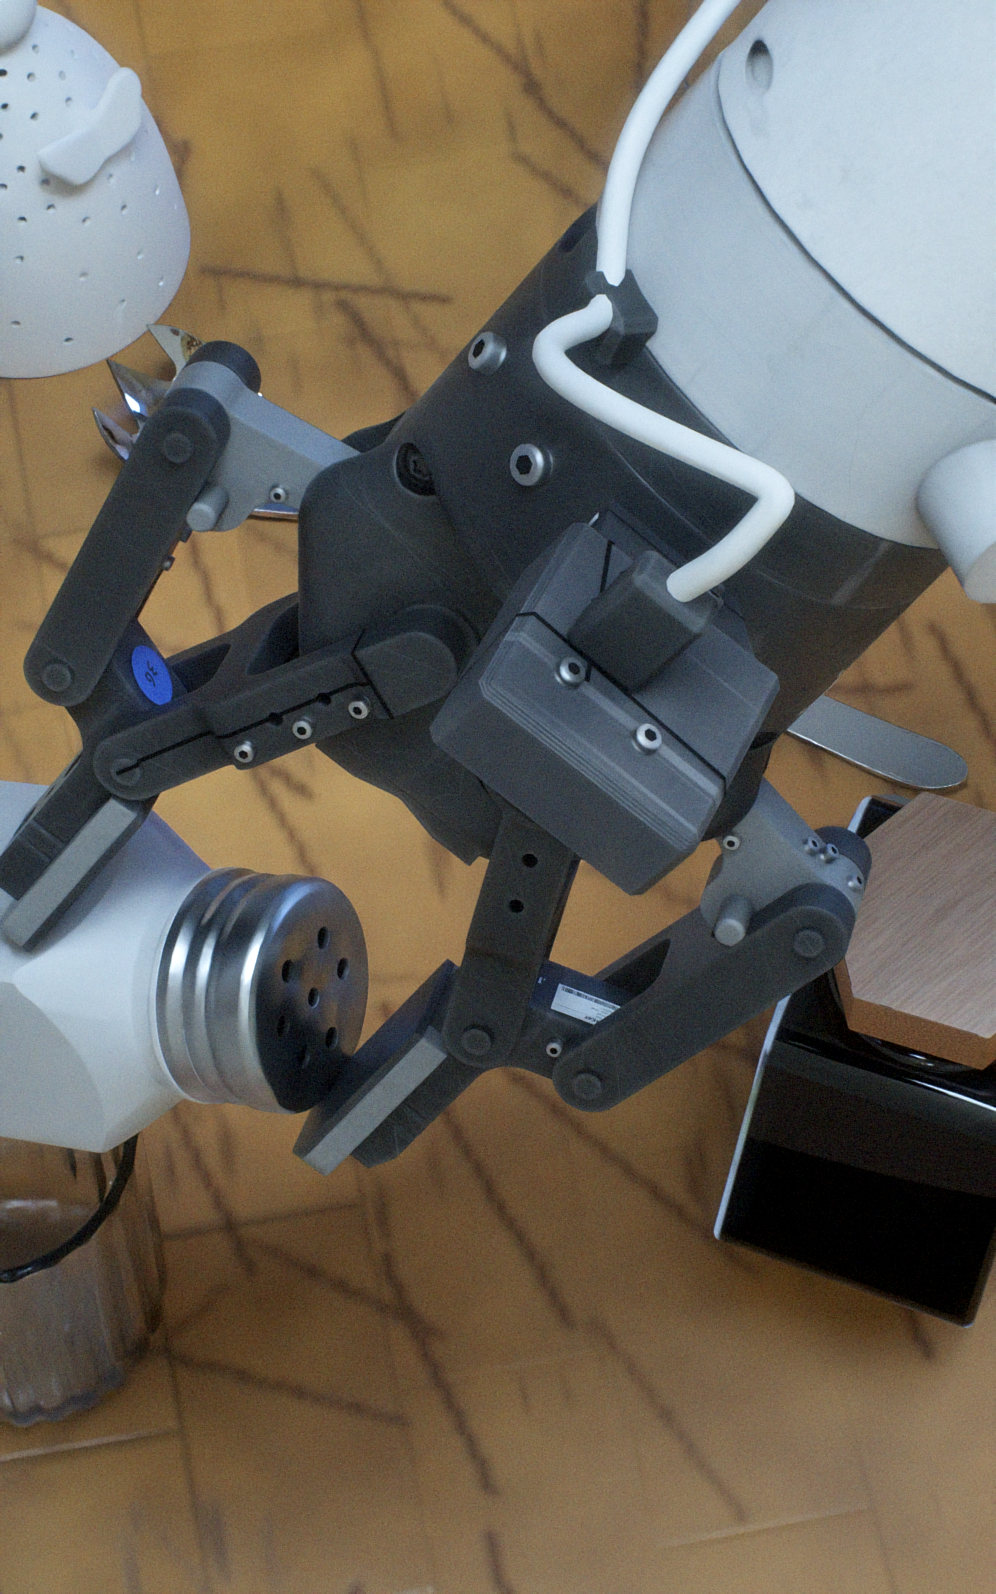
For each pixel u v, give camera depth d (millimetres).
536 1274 937
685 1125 954
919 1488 913
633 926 977
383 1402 924
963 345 576
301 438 648
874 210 569
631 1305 934
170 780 671
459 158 1078
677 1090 958
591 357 600
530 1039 687
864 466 589
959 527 586
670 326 590
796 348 581
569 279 607
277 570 1021
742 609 605
